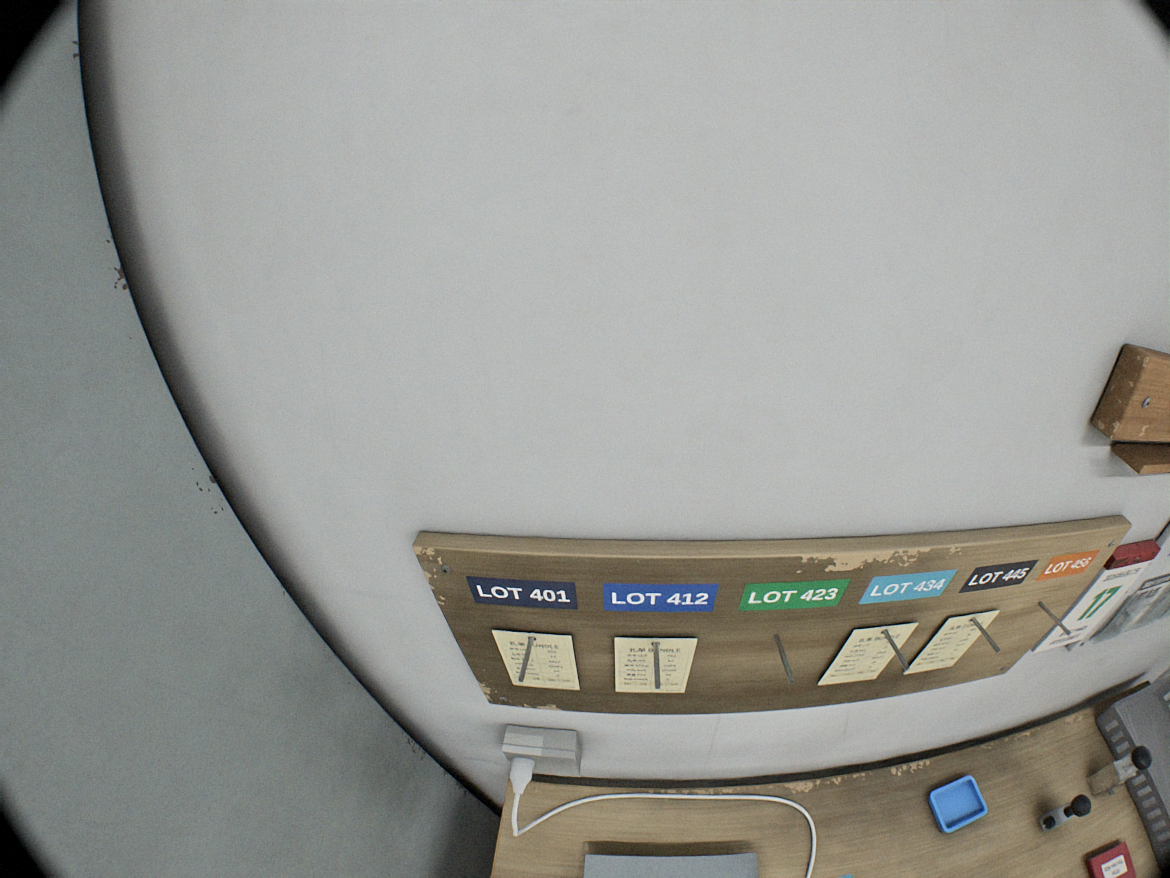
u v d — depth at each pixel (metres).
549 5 0.117
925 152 0.133
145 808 0.128
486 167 0.153
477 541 0.261
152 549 0.177
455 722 0.477
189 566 0.204
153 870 0.114
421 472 0.245
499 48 0.126
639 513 0.251
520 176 0.155
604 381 0.205
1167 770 0.301
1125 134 0.099
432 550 0.258
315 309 0.190
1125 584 0.264
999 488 0.225
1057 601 0.272
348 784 0.329
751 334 0.187
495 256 0.175
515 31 0.123
